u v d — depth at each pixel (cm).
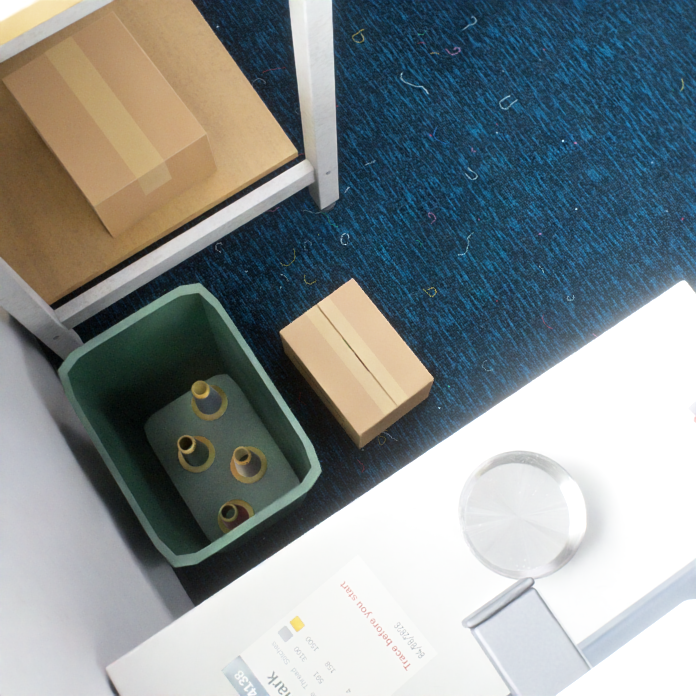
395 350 154.6
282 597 81.7
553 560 81.5
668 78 182.8
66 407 148.9
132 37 147.9
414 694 79.7
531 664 57.1
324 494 161.6
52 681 68.0
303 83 134.0
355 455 163.4
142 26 162.7
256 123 157.9
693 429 85.7
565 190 176.6
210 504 160.7
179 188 152.4
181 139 143.3
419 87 182.2
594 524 83.4
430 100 181.4
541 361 167.9
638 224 174.8
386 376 153.4
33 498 94.6
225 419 164.6
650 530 83.3
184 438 153.6
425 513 83.7
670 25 185.9
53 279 150.6
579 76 182.9
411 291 171.3
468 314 170.2
